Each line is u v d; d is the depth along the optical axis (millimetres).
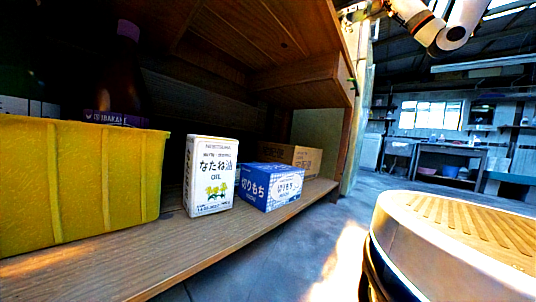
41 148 144
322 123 1100
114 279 144
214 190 330
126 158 215
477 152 1875
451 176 2146
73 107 375
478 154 1867
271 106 1121
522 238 167
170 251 203
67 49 344
